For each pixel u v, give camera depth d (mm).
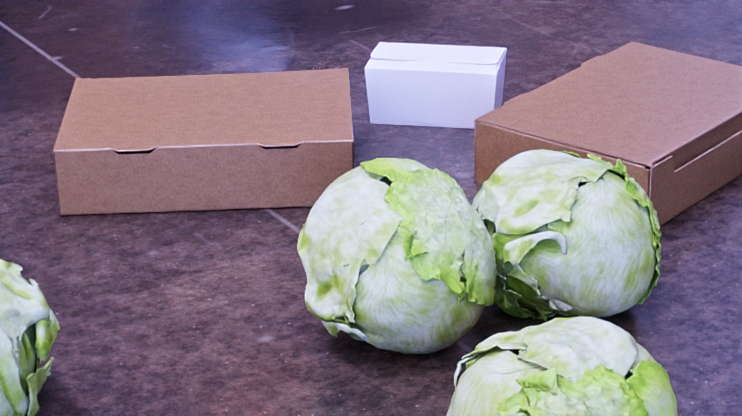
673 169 1863
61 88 2286
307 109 1990
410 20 2497
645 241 1641
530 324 1685
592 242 1612
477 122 1956
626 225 1625
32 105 2234
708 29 2435
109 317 1717
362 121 2159
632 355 1358
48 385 1602
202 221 1911
